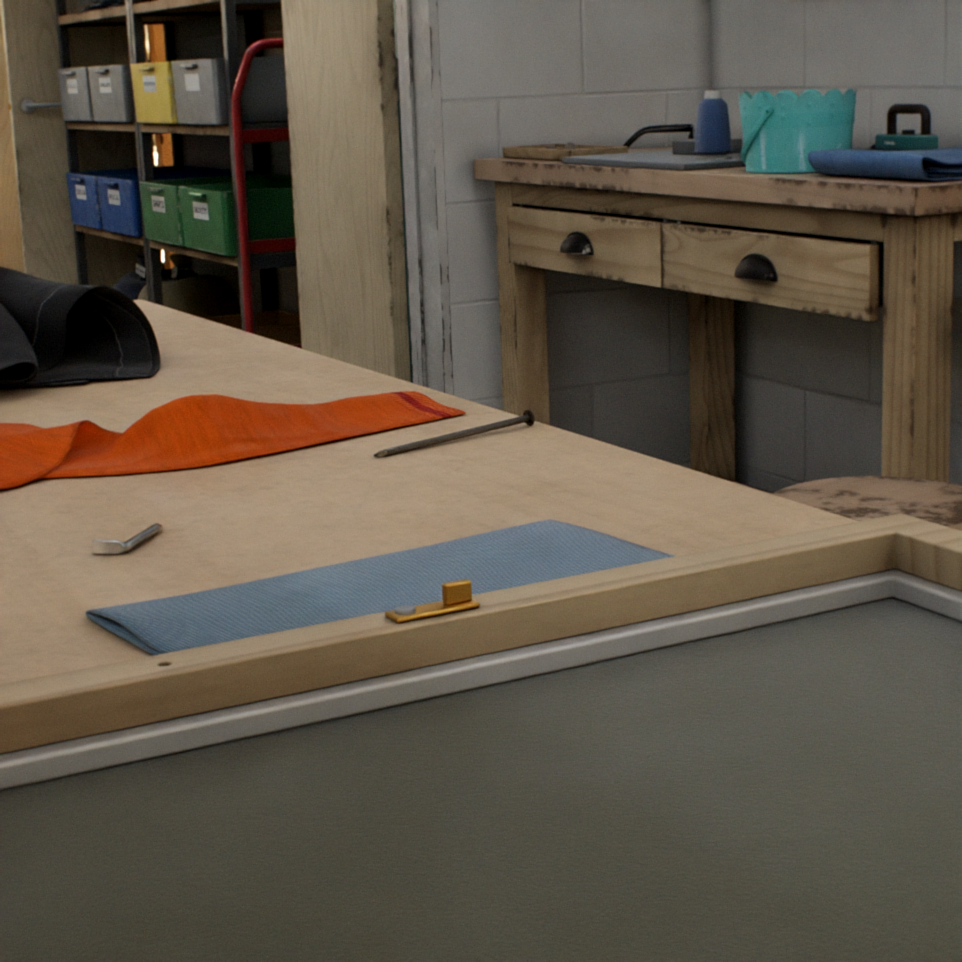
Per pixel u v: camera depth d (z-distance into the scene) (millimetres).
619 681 540
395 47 4162
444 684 531
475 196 3635
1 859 431
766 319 3801
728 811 444
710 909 393
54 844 439
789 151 2805
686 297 3924
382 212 3833
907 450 2601
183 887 413
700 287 2973
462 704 526
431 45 3528
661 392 3938
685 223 3041
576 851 425
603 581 568
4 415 1030
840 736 490
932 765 467
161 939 389
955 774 461
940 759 471
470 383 3708
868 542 608
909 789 453
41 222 6806
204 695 502
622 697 526
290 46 4149
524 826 440
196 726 496
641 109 3783
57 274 6870
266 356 1205
